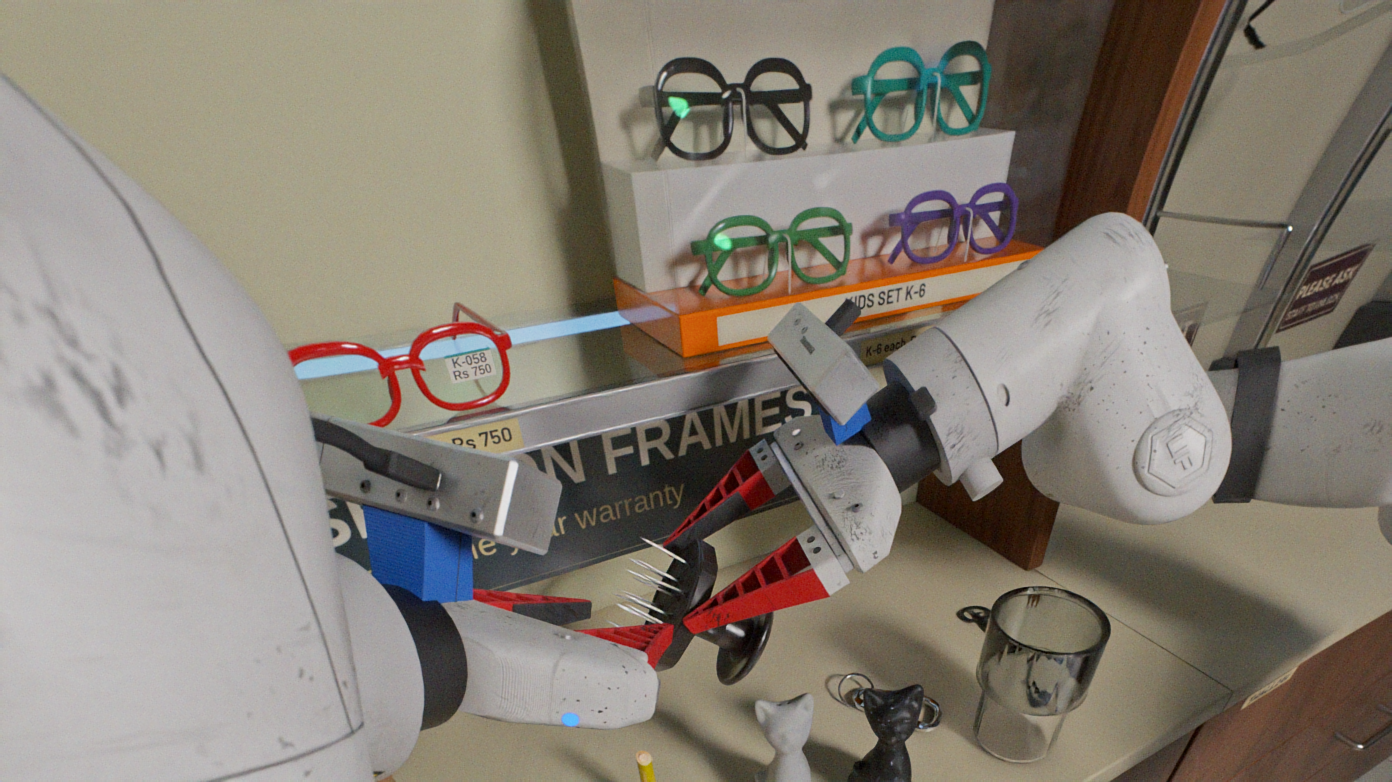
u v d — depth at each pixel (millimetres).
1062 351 357
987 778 548
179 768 96
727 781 545
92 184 89
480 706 253
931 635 676
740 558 762
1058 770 554
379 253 460
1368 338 1158
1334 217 916
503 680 247
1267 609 704
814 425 425
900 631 680
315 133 426
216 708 99
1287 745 922
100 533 89
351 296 465
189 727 96
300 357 338
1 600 85
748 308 453
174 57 403
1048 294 352
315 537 116
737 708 604
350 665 128
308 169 430
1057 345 355
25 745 87
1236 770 847
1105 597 719
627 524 665
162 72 403
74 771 90
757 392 464
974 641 669
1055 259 356
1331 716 965
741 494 444
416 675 217
